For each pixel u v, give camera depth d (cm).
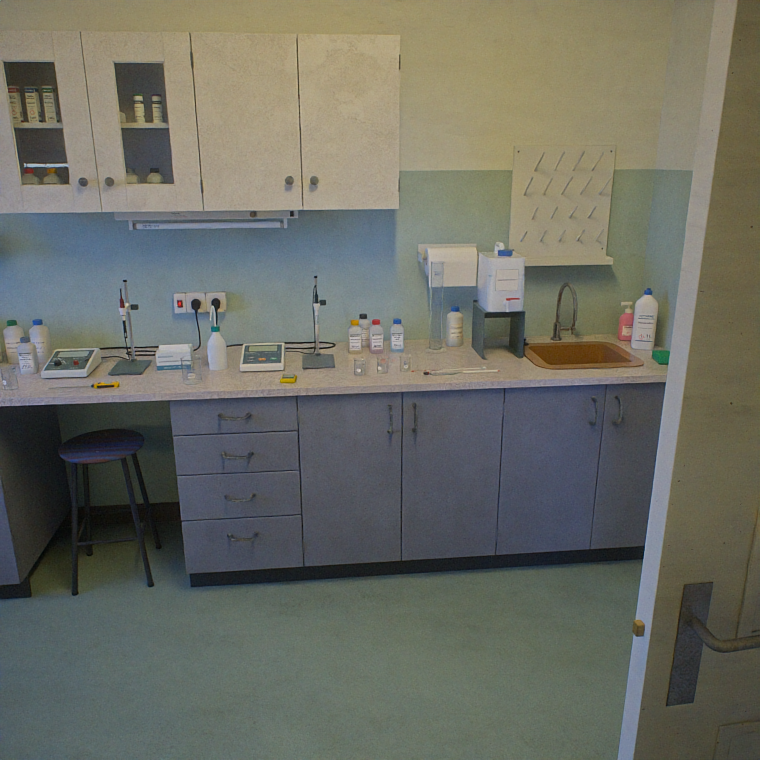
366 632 253.6
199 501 263.0
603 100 293.9
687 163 279.1
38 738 207.8
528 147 295.0
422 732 209.5
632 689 100.4
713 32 75.1
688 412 85.1
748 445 87.9
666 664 96.8
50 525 297.4
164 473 324.4
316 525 271.2
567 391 264.9
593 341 310.2
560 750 203.0
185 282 298.9
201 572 272.2
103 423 314.1
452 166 295.7
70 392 247.2
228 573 280.3
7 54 241.3
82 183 253.4
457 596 274.1
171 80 249.1
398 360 284.6
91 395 244.4
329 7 272.5
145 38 244.2
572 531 284.1
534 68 287.2
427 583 282.5
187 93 250.9
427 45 280.3
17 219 284.2
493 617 261.6
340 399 256.4
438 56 282.0
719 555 92.5
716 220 78.1
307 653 243.0
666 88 293.2
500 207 303.1
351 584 282.1
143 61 246.7
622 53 289.0
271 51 249.6
